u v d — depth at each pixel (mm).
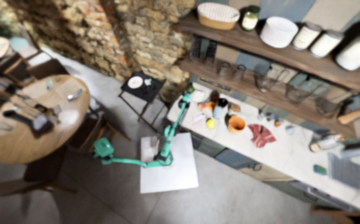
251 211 1579
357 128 916
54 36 2358
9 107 1439
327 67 565
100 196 1639
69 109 1435
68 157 1873
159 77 1798
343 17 537
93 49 2013
